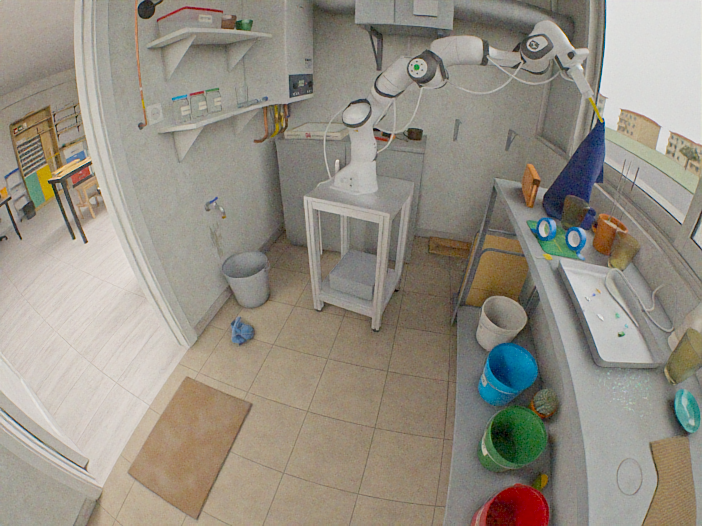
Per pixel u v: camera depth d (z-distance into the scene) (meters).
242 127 1.424
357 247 1.983
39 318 1.341
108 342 1.317
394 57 1.573
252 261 1.714
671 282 0.444
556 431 0.849
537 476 0.742
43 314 1.382
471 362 1.201
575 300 0.471
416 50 1.511
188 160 1.172
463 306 1.489
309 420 1.117
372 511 0.807
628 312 0.445
